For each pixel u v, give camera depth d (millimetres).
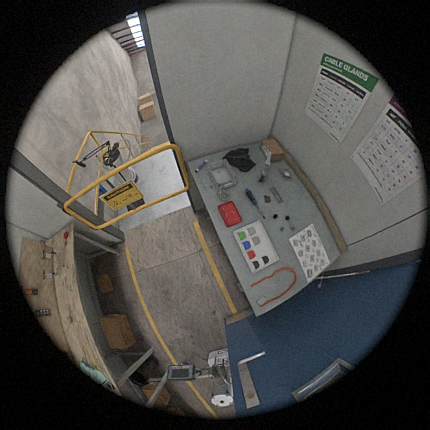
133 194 983
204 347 1044
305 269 658
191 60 383
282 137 930
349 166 485
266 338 527
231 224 785
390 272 259
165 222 1709
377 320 148
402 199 217
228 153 1002
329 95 380
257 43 337
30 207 409
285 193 866
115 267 1439
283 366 247
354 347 136
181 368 687
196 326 1179
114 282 1348
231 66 461
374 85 149
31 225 492
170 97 534
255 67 483
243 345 543
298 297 873
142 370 600
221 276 1442
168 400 497
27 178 293
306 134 695
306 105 560
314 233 745
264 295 618
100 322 914
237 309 1270
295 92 571
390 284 212
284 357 299
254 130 959
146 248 1569
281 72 521
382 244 345
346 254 632
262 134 1023
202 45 320
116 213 1730
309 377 139
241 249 712
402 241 224
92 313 927
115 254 1515
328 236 730
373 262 400
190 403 536
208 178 916
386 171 272
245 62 447
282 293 613
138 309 1226
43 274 447
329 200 719
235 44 339
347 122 377
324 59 257
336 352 169
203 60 399
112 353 703
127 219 1728
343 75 240
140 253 1539
